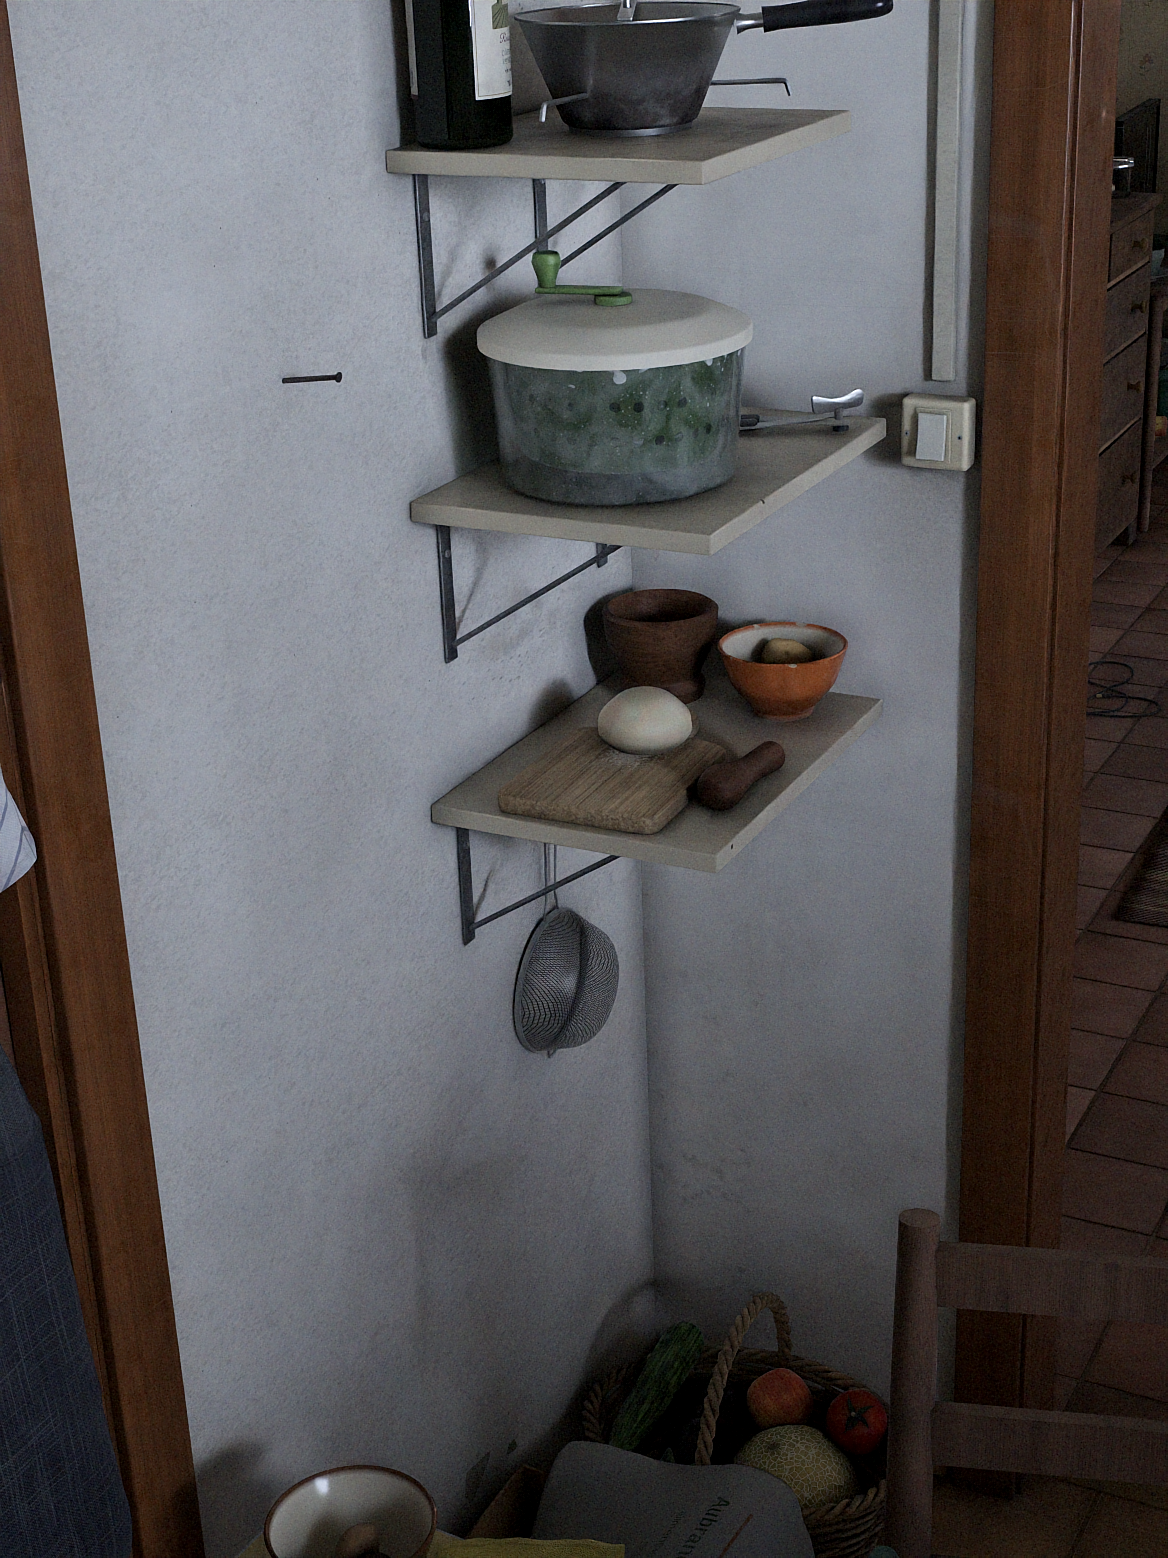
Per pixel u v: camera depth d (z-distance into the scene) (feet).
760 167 7.062
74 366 5.112
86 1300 5.665
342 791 6.365
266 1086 6.241
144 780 5.559
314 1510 5.851
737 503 6.307
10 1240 5.095
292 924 6.238
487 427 6.782
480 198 6.554
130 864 5.559
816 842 7.843
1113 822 13.884
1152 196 17.822
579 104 6.120
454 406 6.596
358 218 6.021
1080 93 6.549
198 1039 5.922
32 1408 5.197
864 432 6.959
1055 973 7.788
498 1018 7.403
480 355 6.684
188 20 5.286
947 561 7.249
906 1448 5.144
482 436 6.763
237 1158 6.166
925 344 7.024
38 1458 5.238
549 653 7.345
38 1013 5.337
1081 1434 5.081
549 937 7.645
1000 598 7.158
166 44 5.230
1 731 5.079
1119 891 13.032
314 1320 6.651
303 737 6.151
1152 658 16.459
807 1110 8.266
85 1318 5.672
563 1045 7.863
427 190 6.275
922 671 7.427
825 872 7.870
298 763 6.148
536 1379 8.067
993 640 7.220
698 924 8.191
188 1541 6.138
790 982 8.100
